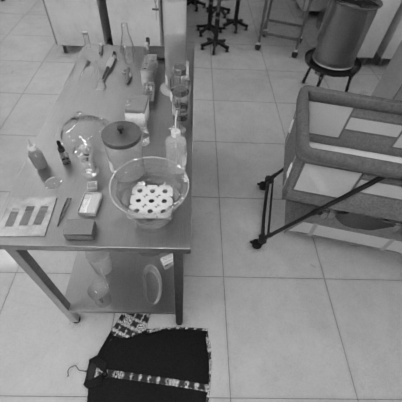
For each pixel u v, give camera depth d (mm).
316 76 3239
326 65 2659
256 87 3059
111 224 960
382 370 1497
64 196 1023
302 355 1526
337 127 1682
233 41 3680
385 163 1223
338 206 1493
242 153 2441
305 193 1475
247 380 1448
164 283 1525
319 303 1696
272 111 2814
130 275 1544
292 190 1476
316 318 1644
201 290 1717
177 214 994
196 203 2105
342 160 1237
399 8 3065
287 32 3900
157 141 1214
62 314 1605
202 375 1450
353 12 2279
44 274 1173
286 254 1882
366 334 1601
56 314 1604
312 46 3678
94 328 1568
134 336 1547
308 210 1632
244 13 4234
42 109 2699
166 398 1387
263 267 1820
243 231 1975
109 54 1639
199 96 2920
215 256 1854
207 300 1682
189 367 1469
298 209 1720
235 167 2339
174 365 1472
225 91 2992
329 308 1681
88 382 1403
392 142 1678
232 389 1423
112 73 1520
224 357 1507
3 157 2310
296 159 1368
